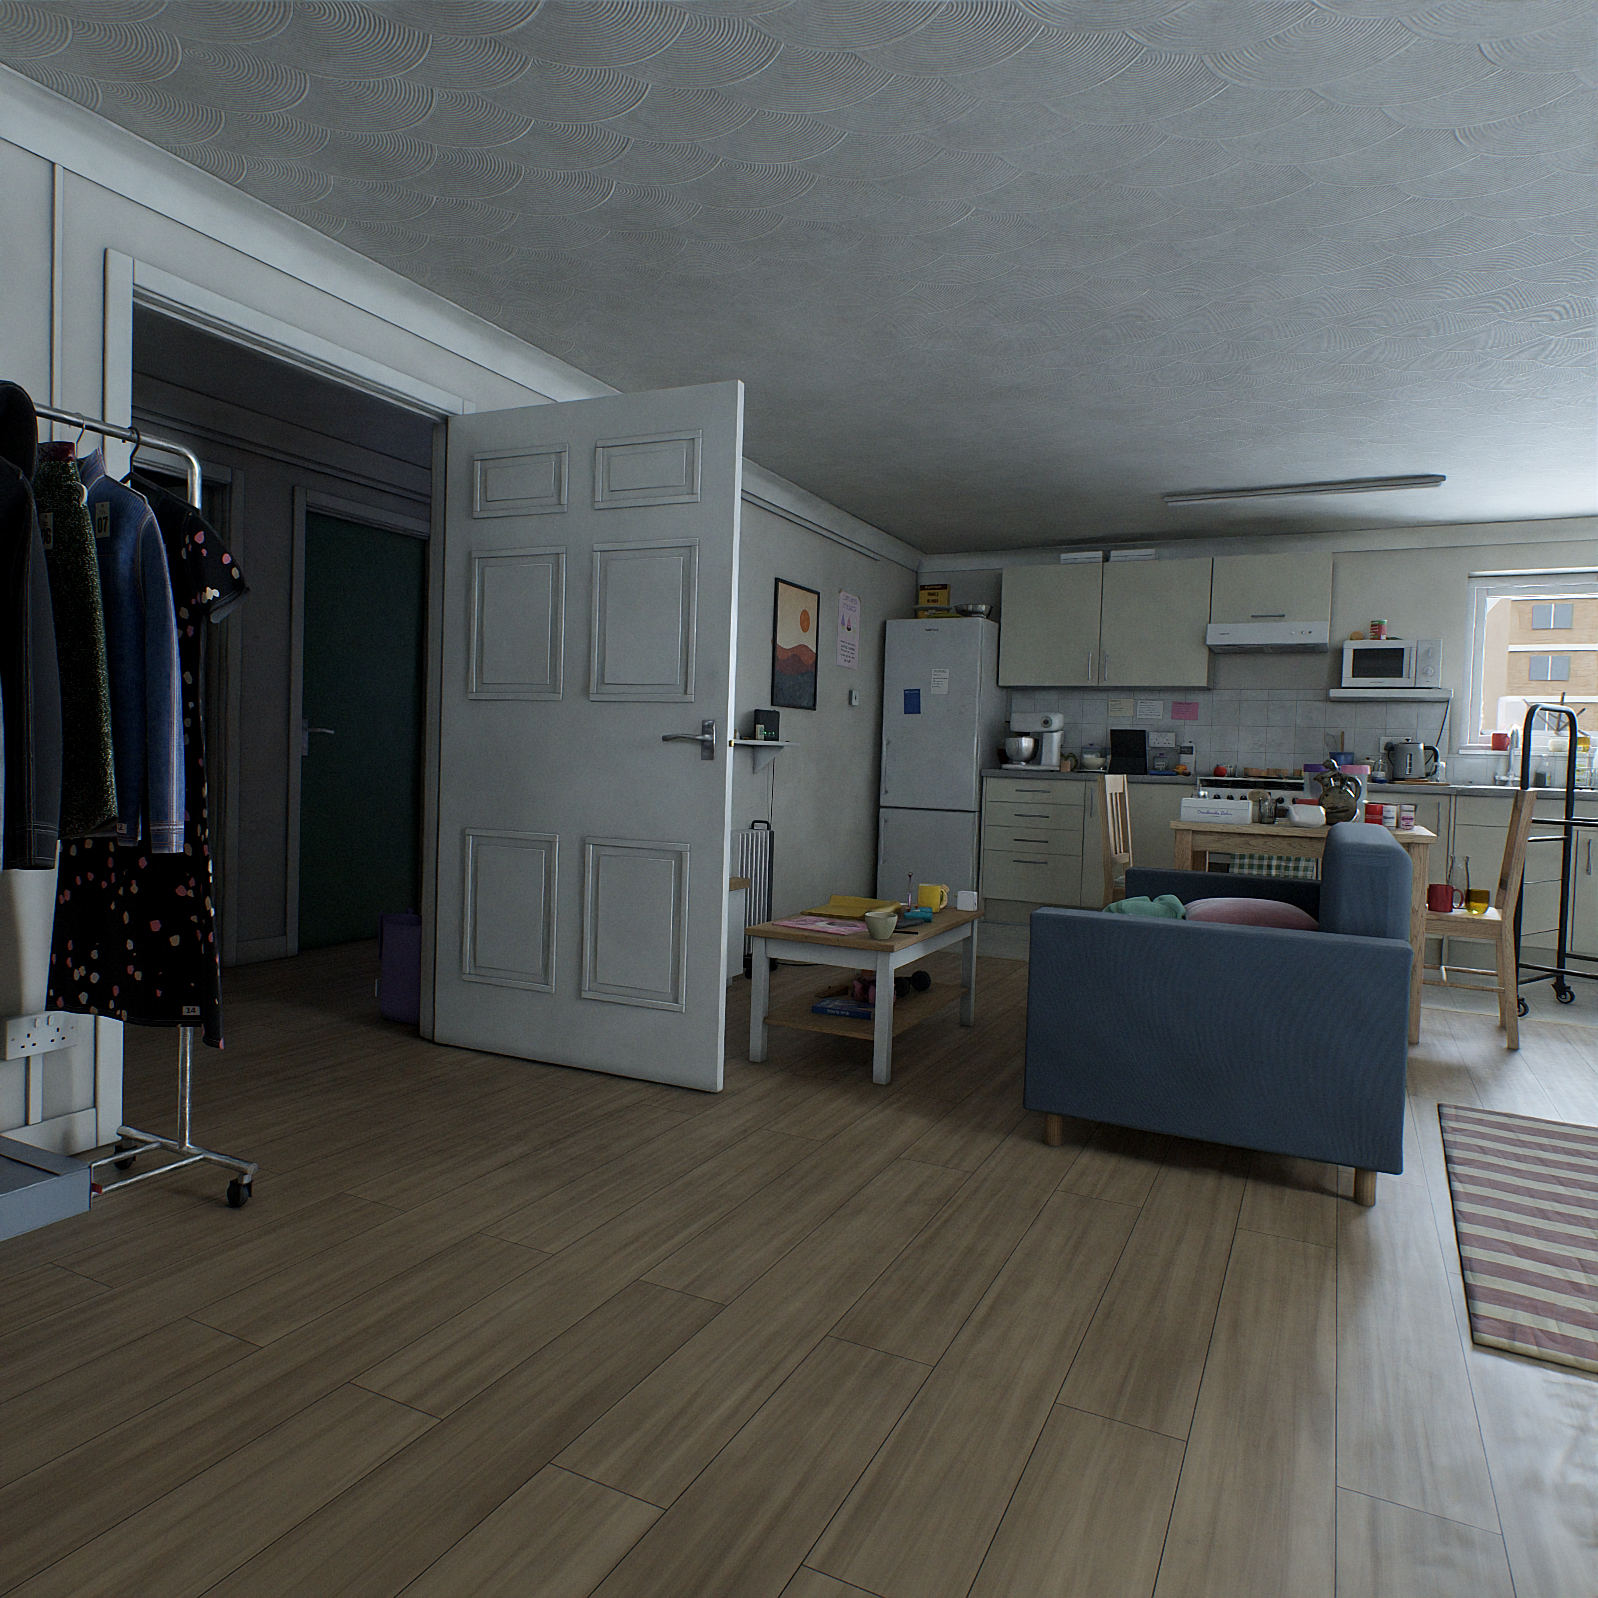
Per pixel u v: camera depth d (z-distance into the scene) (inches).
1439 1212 94.34
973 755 248.91
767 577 209.70
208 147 96.70
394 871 212.26
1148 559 247.30
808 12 76.51
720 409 118.32
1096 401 156.46
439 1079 122.30
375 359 123.94
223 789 176.28
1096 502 216.86
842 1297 76.08
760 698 209.27
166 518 81.52
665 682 121.53
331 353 117.87
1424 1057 145.80
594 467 125.22
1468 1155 107.57
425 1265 78.78
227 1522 52.49
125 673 76.39
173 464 165.94
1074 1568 51.26
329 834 198.20
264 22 79.56
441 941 135.71
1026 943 226.52
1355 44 78.08
